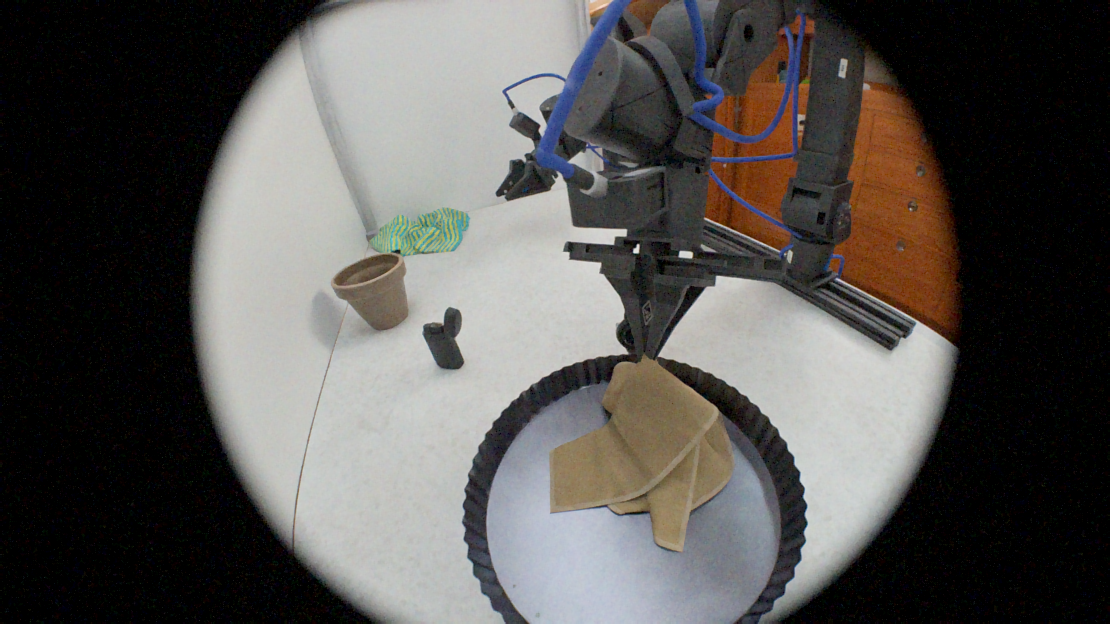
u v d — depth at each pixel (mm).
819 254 432
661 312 244
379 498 294
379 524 272
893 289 1324
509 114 934
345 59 718
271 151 453
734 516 248
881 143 1179
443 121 878
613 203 169
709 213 2023
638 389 263
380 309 501
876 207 1293
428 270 700
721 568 218
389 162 872
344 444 349
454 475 310
